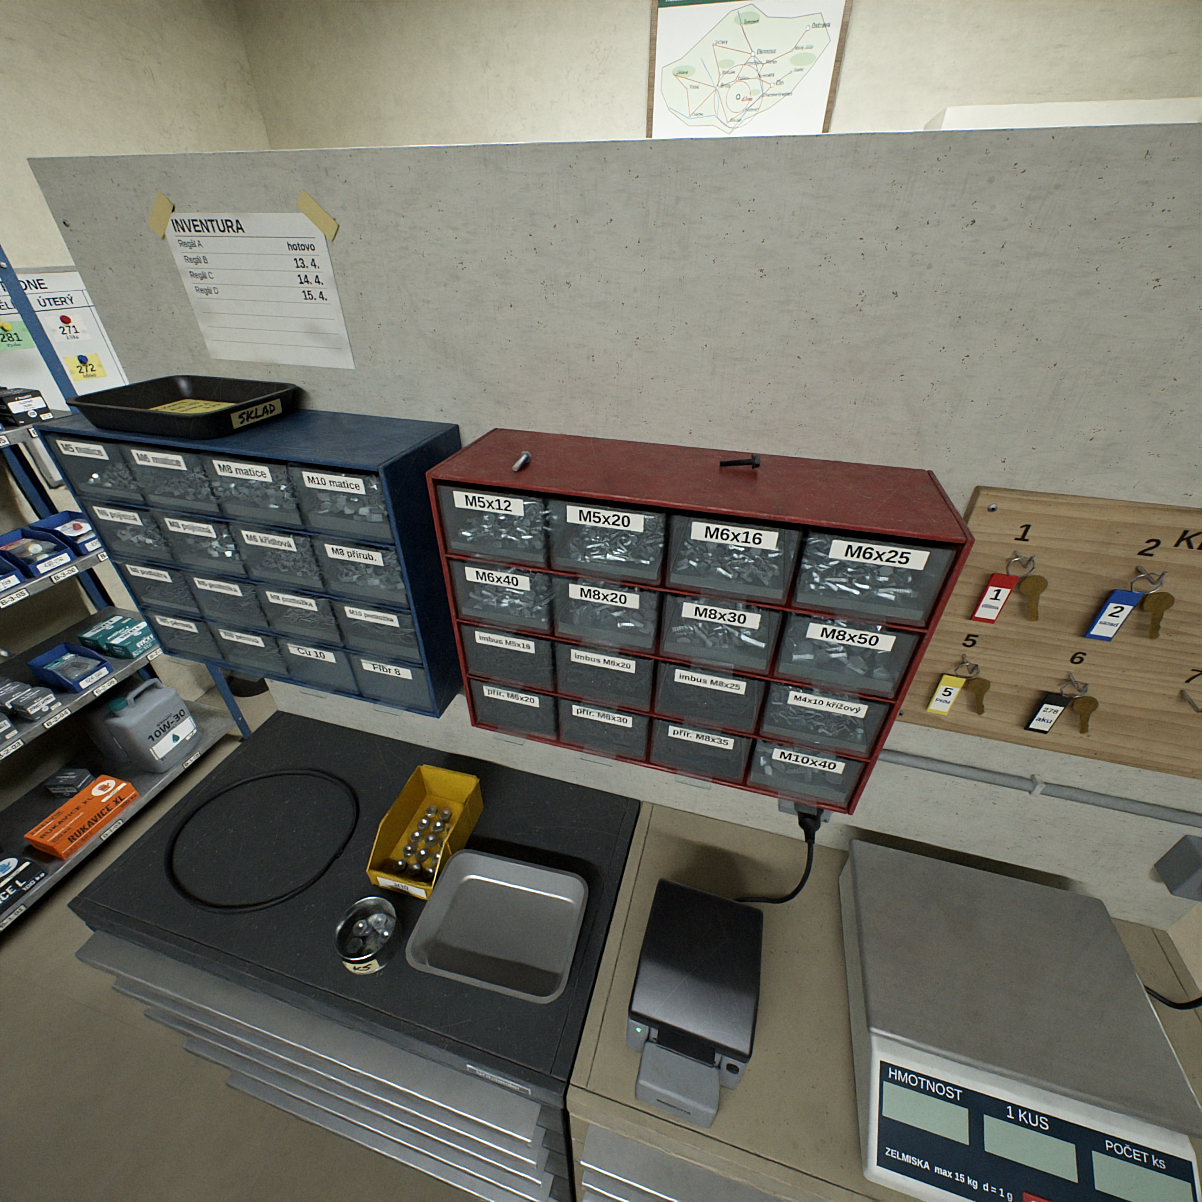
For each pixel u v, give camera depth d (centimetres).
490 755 96.8
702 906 64.6
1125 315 42.1
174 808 89.4
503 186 48.9
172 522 63.7
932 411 49.2
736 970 58.3
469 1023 65.4
